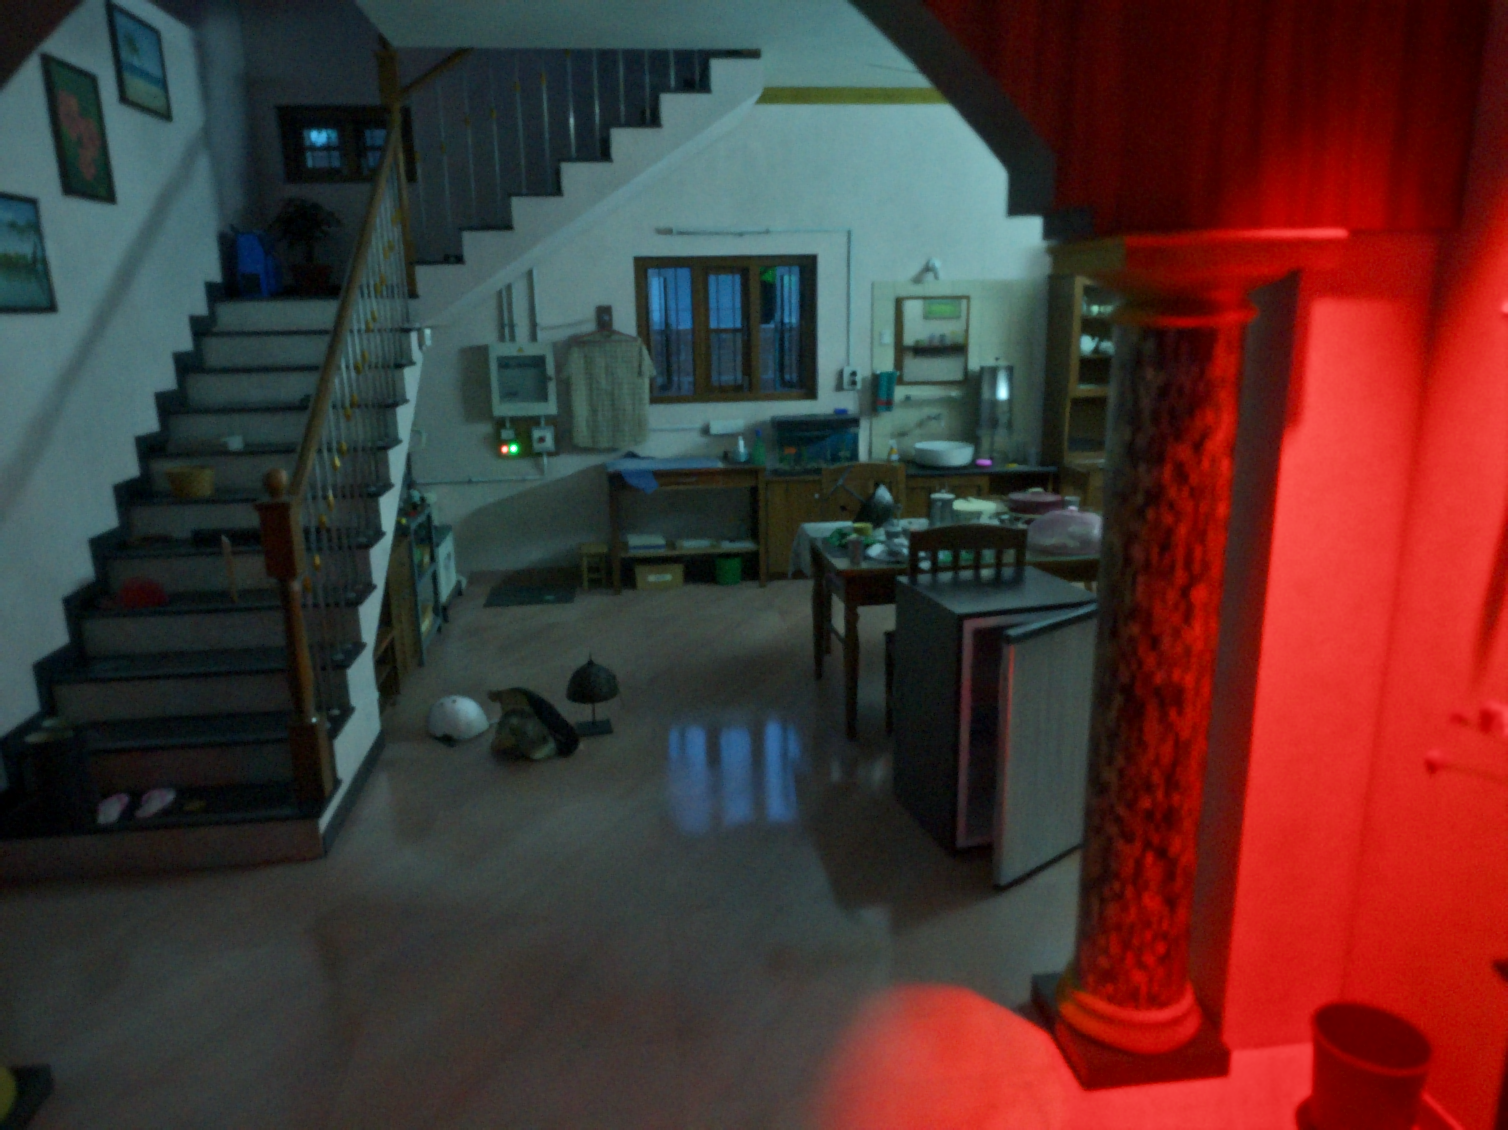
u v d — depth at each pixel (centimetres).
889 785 402.6
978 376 722.5
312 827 353.6
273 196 645.4
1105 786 239.8
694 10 485.7
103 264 441.9
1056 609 336.7
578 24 505.5
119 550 435.7
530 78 646.2
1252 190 203.2
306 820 352.8
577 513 713.9
